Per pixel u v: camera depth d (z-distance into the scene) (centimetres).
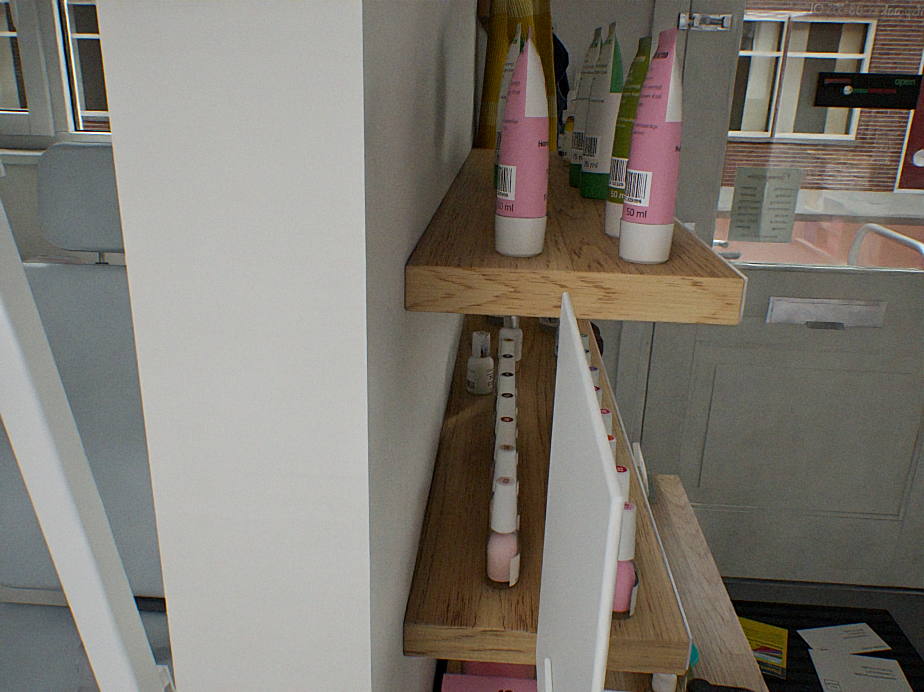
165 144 30.3
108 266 131.4
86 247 130.4
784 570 240.5
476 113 128.7
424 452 61.8
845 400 221.6
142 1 28.6
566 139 93.3
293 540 35.9
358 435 33.9
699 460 231.3
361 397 33.3
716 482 232.7
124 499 132.9
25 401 45.4
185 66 29.3
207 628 37.8
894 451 226.3
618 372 221.0
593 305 43.6
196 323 32.6
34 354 45.4
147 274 32.1
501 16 116.3
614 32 64.4
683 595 101.3
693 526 117.2
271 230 31.1
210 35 28.8
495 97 118.7
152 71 29.4
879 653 212.4
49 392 46.2
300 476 34.7
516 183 44.6
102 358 130.1
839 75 193.1
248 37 28.8
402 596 50.7
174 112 29.9
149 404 34.0
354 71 28.9
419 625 51.6
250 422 34.0
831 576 240.1
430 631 51.7
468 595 54.6
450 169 75.7
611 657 51.4
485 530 62.5
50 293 129.8
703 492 234.7
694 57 194.2
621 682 86.3
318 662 38.1
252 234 31.2
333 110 29.4
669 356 220.2
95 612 49.4
